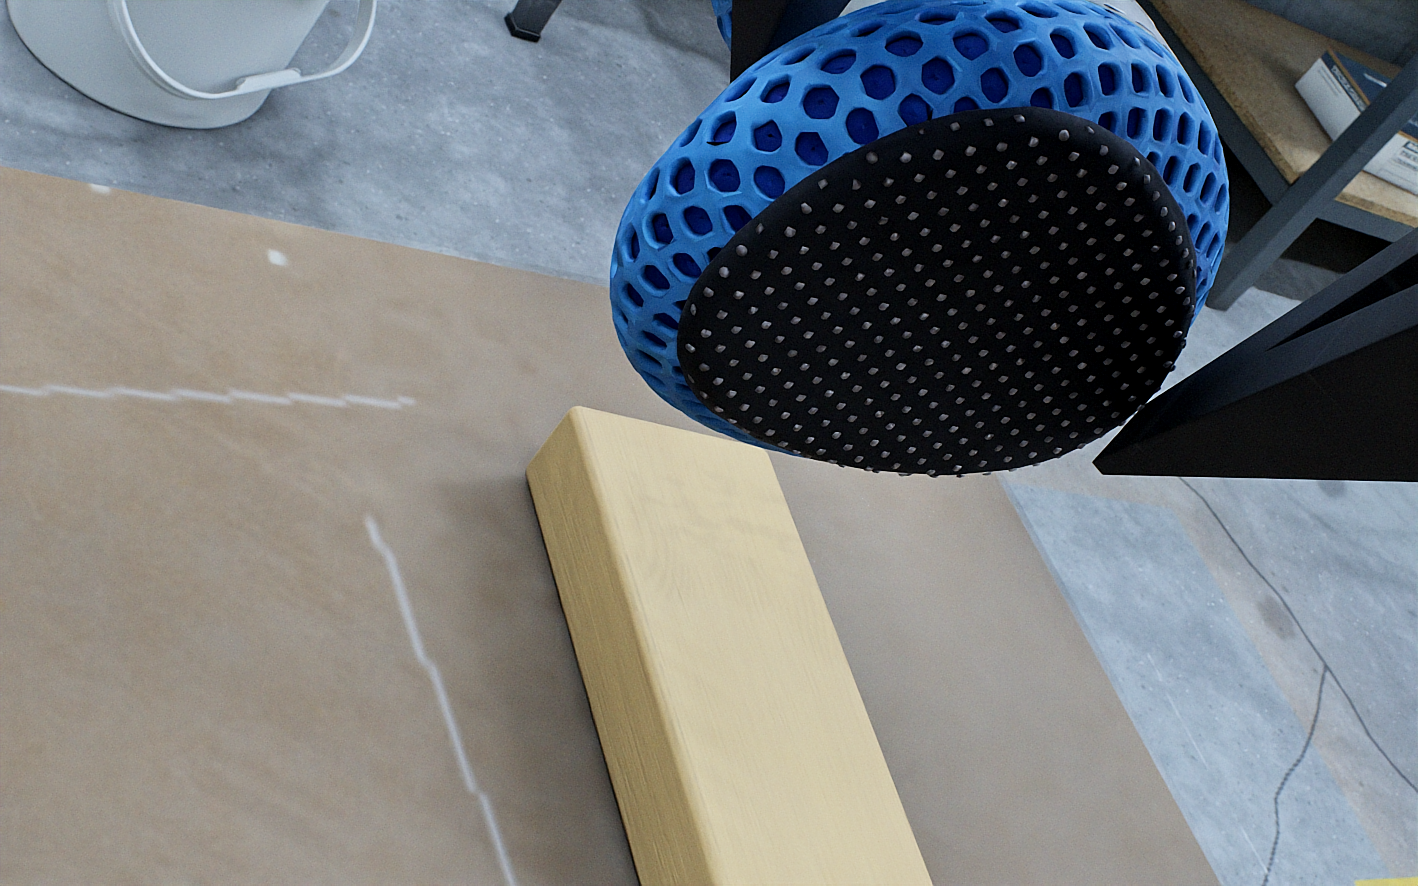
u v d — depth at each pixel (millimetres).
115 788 283
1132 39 160
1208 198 170
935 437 178
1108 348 173
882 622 412
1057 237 159
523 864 315
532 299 425
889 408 172
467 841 312
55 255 354
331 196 1833
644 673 333
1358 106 2843
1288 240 2708
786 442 173
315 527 342
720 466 382
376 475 360
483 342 405
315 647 323
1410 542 2595
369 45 2054
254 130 1840
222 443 344
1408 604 2462
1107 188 156
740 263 153
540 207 2013
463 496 369
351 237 406
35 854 268
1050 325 168
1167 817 418
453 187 1953
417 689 329
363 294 395
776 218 151
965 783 390
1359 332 151
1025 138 149
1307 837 1968
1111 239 161
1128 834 407
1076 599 2044
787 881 313
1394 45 3401
